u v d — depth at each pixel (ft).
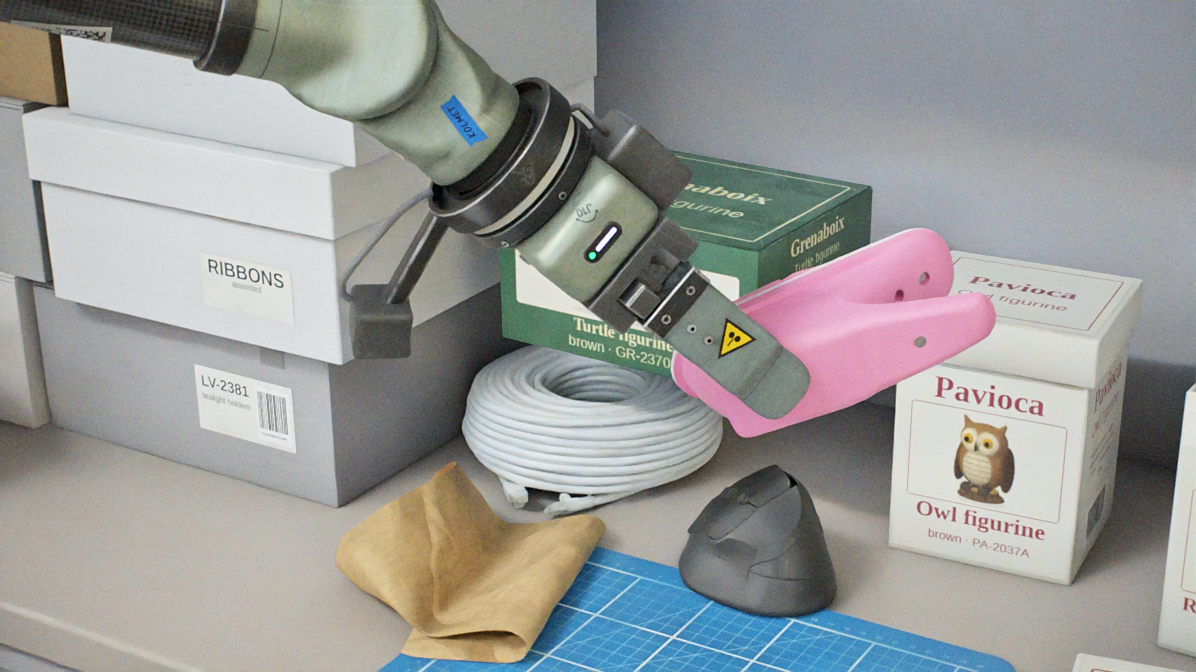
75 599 3.537
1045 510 3.603
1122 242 4.012
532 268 3.760
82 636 3.434
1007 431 3.578
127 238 3.855
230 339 3.883
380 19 2.268
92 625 3.450
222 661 3.342
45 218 4.031
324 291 3.647
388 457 4.019
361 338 2.500
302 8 2.234
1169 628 3.410
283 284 3.691
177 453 4.079
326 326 3.676
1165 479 4.087
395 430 4.022
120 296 3.922
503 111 2.380
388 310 2.497
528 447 3.897
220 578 3.620
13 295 4.118
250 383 3.896
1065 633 3.476
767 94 4.303
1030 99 4.004
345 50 2.265
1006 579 3.663
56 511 3.869
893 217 4.253
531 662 3.336
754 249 3.481
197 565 3.666
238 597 3.553
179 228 3.775
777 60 4.262
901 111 4.157
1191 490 3.298
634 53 4.436
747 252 3.485
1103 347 3.472
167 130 3.754
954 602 3.577
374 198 3.661
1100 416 3.625
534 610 3.391
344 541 3.482
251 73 2.264
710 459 4.146
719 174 3.918
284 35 2.229
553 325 3.780
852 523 3.873
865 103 4.192
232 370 3.911
